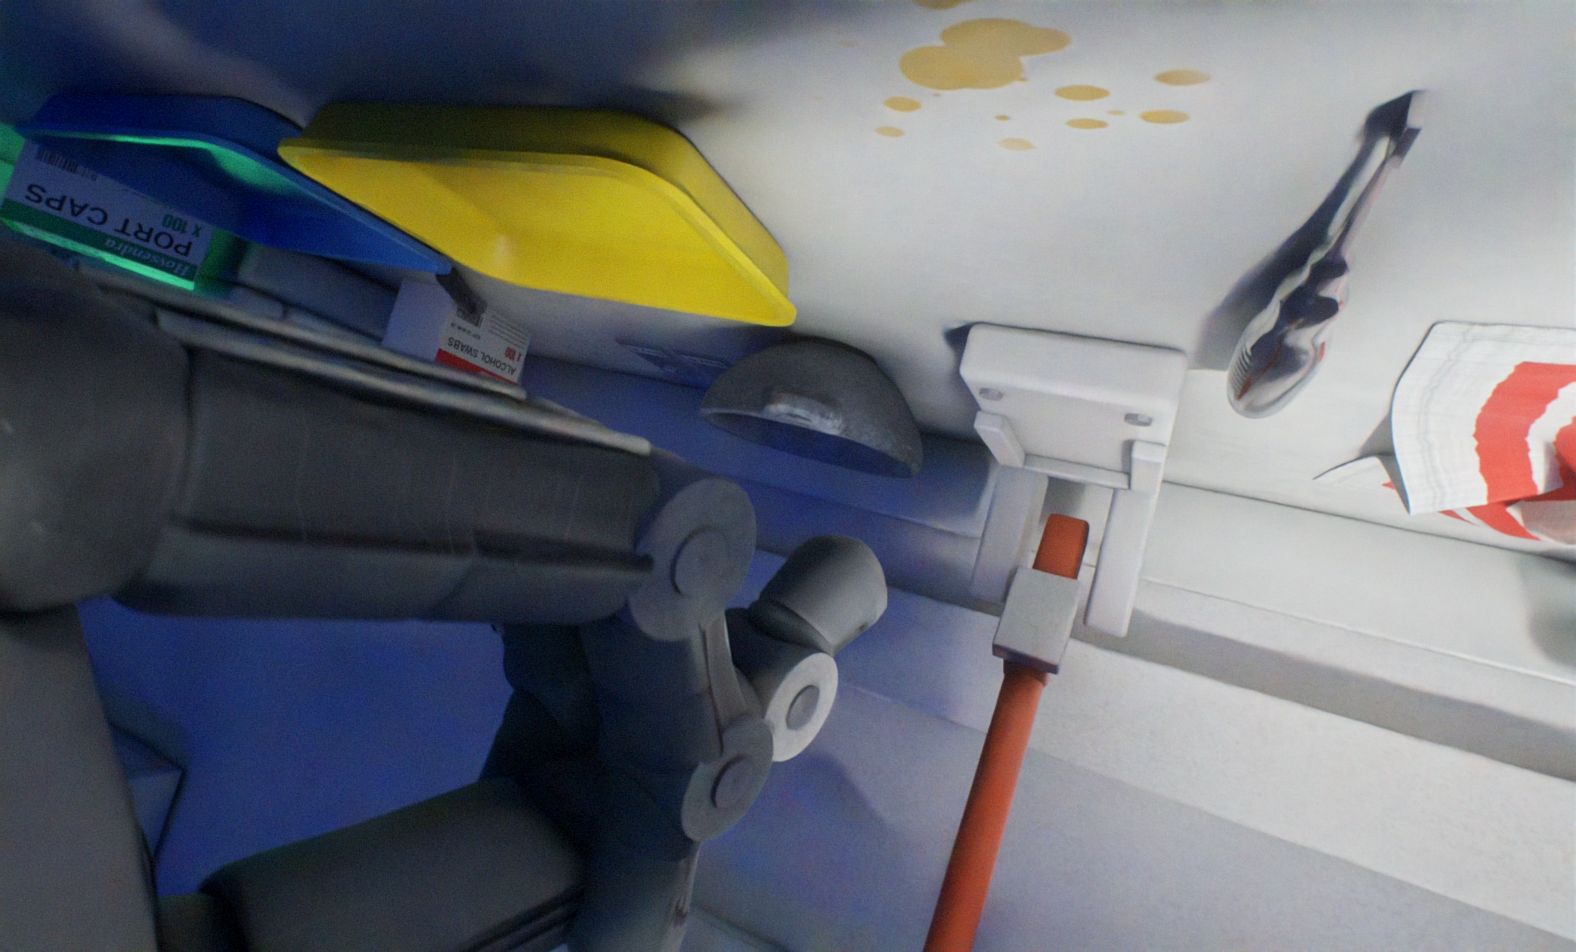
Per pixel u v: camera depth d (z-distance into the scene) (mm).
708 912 726
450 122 315
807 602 110
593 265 445
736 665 106
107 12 333
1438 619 567
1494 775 516
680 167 289
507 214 439
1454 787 522
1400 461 389
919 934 670
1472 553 567
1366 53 174
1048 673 491
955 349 464
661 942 83
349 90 343
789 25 219
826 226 344
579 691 91
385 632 955
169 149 498
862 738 720
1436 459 384
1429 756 530
